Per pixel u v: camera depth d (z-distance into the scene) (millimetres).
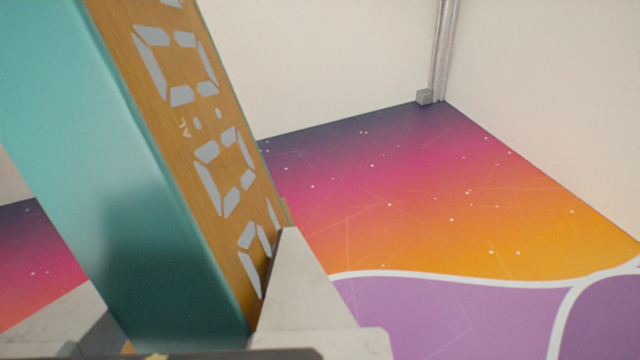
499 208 521
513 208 518
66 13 60
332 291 82
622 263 433
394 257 472
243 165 110
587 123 478
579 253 449
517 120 596
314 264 94
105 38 64
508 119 615
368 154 655
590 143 481
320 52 657
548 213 505
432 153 639
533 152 581
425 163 619
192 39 102
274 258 102
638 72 403
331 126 744
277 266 94
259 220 109
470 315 400
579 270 431
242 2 565
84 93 64
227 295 77
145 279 77
